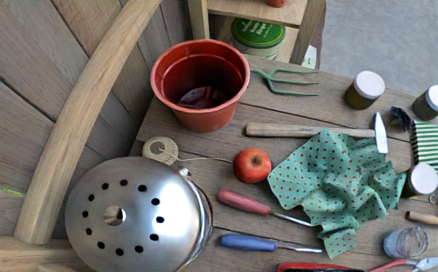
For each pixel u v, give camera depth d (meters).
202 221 0.374
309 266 0.463
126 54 0.551
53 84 0.415
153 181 0.360
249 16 0.833
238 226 0.581
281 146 0.641
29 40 0.332
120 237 0.323
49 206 0.420
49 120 0.430
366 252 0.554
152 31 0.714
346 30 1.860
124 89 0.669
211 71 0.632
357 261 0.548
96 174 0.368
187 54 0.573
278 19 0.823
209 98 0.676
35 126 0.398
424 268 0.521
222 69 0.611
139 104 0.781
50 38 0.372
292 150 0.638
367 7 1.957
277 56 1.272
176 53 0.559
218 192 0.606
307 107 0.674
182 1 0.840
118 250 0.365
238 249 0.550
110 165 0.376
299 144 0.642
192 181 0.451
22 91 0.351
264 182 0.613
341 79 0.703
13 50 0.309
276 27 1.099
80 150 0.485
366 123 0.660
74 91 0.468
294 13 0.834
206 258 0.557
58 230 0.516
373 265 0.543
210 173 0.620
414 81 1.719
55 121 0.448
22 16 0.302
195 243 0.351
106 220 0.311
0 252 0.280
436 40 1.863
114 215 0.313
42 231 0.408
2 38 0.284
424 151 0.608
